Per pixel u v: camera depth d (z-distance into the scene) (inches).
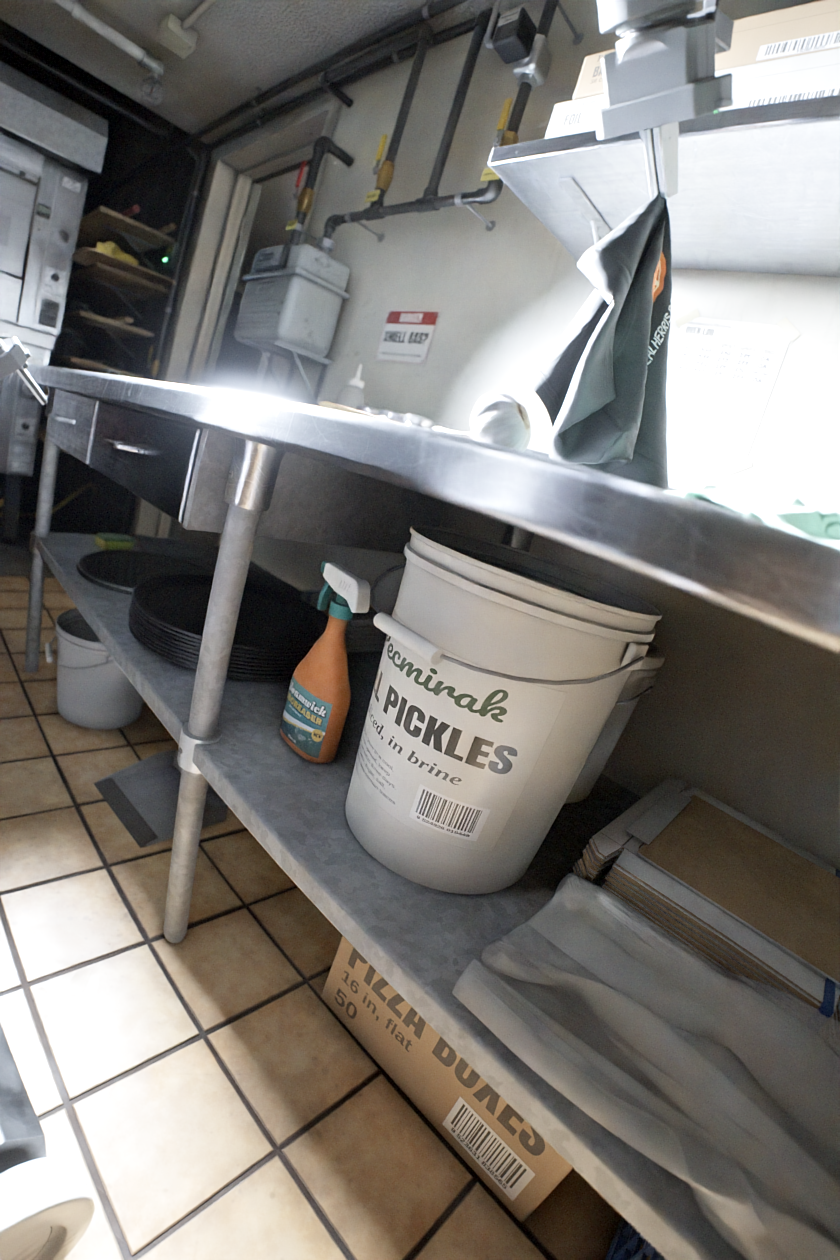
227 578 26.16
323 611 50.48
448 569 20.03
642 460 19.95
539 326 44.28
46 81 81.04
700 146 23.22
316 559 65.21
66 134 71.13
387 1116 27.35
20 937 30.38
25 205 75.66
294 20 51.32
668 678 38.82
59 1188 15.79
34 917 32.05
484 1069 16.42
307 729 29.90
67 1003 27.72
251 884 41.70
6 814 39.21
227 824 47.53
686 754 37.98
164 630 35.23
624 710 32.04
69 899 34.36
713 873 23.61
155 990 30.47
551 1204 24.64
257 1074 27.62
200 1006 30.49
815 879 25.35
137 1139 22.64
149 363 93.20
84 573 46.36
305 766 29.86
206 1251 19.41
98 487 115.81
